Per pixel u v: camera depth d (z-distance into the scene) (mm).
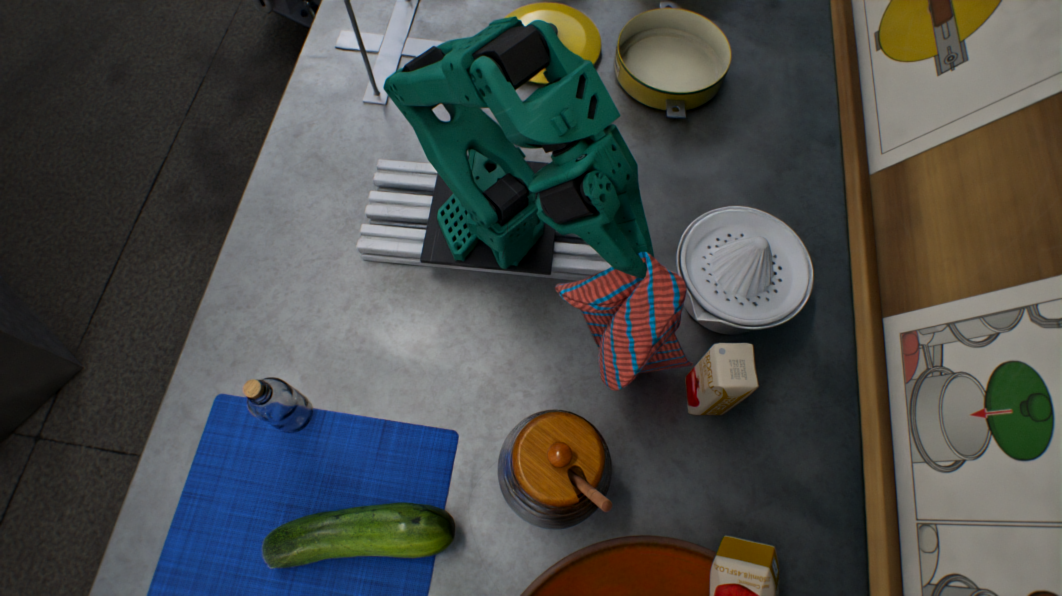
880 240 286
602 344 469
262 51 1832
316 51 777
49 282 1520
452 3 812
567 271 630
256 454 573
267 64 1811
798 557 542
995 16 270
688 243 596
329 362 611
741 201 691
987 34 271
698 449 580
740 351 508
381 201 654
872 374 255
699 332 627
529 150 716
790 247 601
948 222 260
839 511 558
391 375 607
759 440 583
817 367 613
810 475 570
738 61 775
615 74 764
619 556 484
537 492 445
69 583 1244
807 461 576
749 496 563
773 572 426
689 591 490
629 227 402
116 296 1506
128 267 1538
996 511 210
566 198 357
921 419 242
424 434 582
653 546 482
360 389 601
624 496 562
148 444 577
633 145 720
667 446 581
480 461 574
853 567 538
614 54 777
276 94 1765
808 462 575
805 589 531
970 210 253
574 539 547
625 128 730
